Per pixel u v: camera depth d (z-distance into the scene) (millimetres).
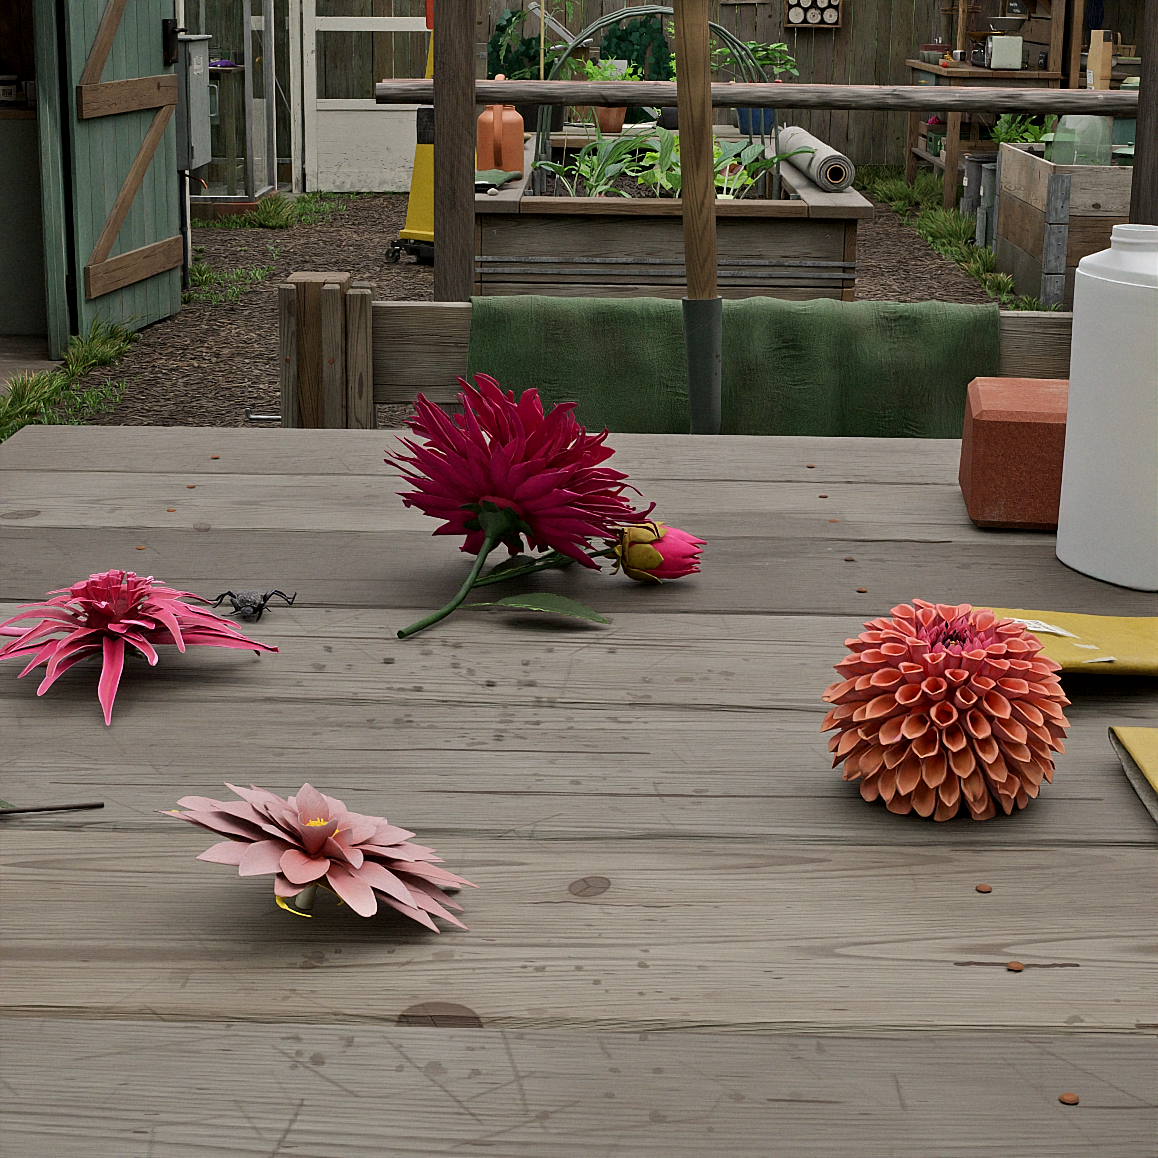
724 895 722
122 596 949
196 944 680
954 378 2476
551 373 2487
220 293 8741
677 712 902
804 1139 569
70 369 6830
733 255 4618
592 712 900
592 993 651
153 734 866
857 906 714
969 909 712
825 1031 633
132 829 774
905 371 2472
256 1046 615
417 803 797
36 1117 574
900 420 2494
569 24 13401
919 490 1300
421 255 9634
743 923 700
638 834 773
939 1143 567
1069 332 2475
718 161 4710
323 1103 584
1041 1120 579
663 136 4769
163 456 1369
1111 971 668
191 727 875
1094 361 1090
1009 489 1191
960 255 9894
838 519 1227
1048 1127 575
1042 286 8474
